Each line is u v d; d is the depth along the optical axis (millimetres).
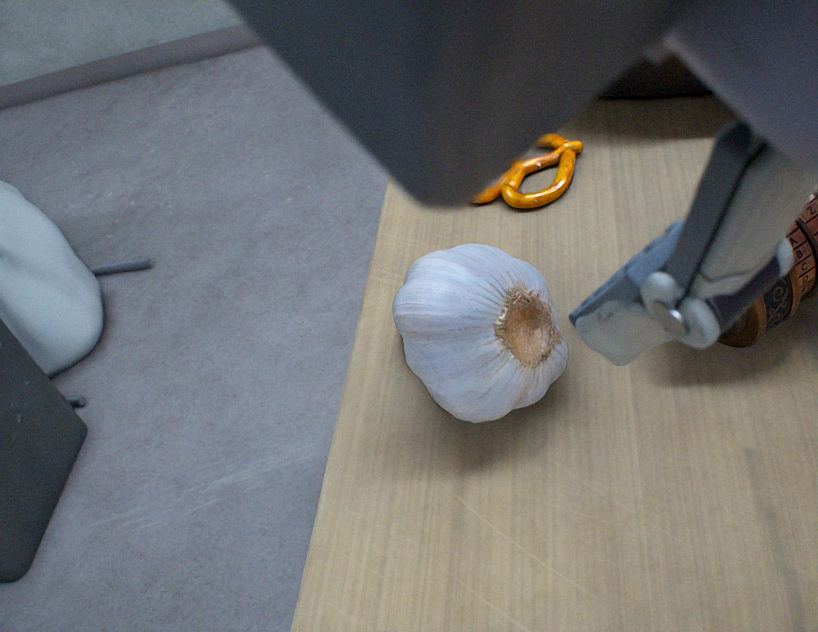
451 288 231
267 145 2319
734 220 79
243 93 2600
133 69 2954
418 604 229
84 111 2872
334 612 235
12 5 2803
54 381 1836
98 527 1494
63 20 2832
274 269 1897
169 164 2406
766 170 71
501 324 234
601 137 359
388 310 319
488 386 238
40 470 1527
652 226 310
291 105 2449
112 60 2934
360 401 290
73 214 2361
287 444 1505
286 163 2219
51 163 2649
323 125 2308
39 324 1741
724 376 254
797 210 84
